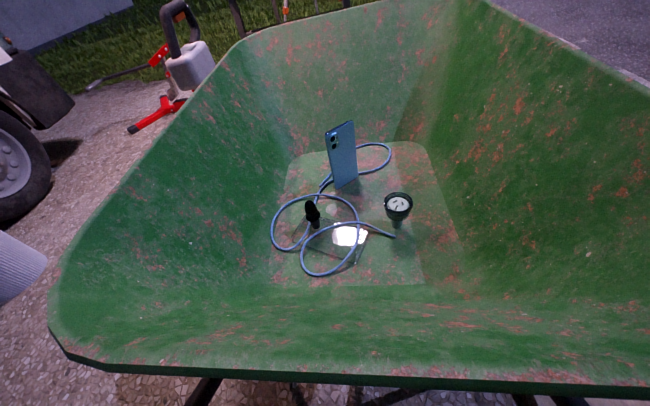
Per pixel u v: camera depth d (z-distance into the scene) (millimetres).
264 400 655
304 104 757
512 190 390
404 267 457
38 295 1056
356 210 567
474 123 504
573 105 322
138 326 244
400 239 496
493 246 408
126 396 728
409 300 371
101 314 243
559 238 311
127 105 2461
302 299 420
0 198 1374
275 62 770
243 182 559
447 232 485
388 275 453
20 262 1071
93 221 305
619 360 135
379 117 714
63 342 202
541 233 335
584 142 302
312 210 492
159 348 188
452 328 211
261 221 563
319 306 350
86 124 2339
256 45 764
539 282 303
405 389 611
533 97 381
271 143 715
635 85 267
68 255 273
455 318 246
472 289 382
